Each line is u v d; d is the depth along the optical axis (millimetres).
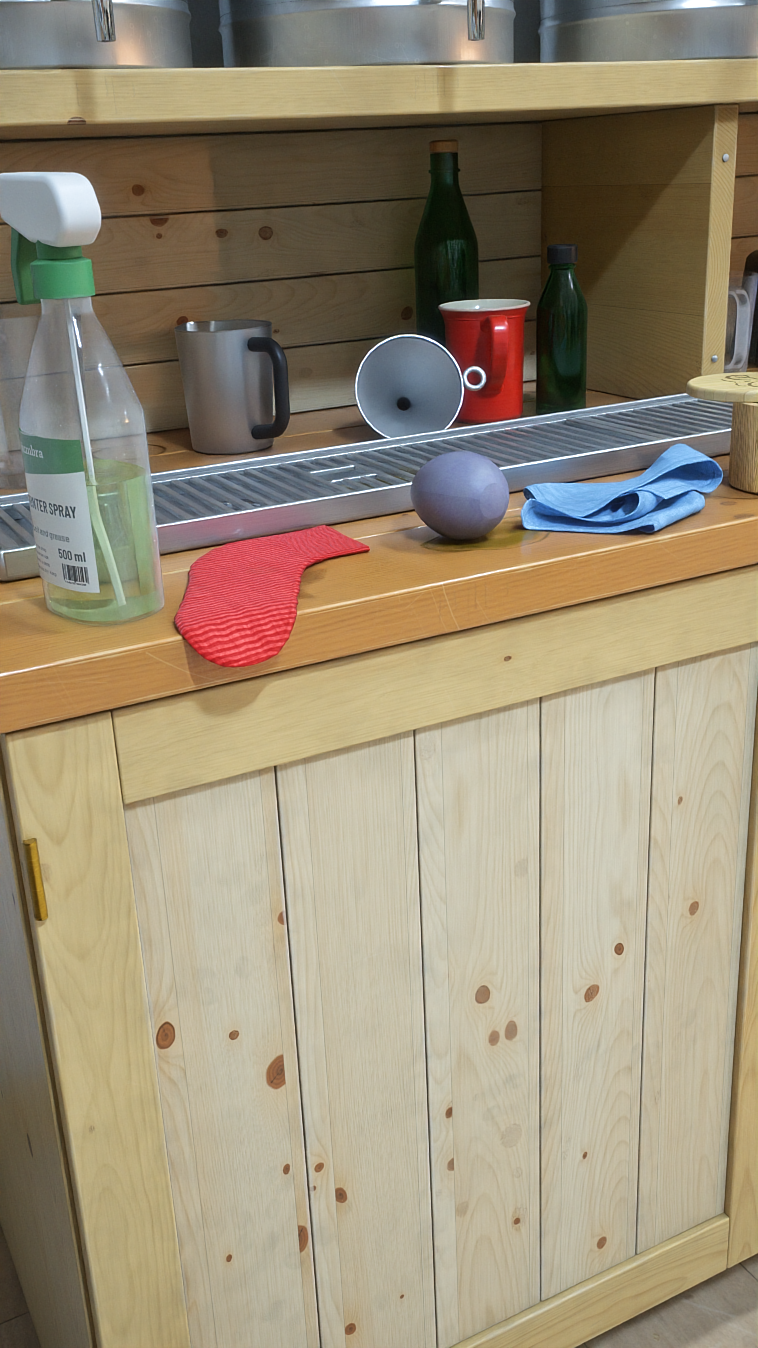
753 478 951
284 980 849
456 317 1229
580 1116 1027
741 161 1529
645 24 1146
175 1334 889
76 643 719
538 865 924
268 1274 922
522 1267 1050
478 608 811
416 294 1386
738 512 911
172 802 770
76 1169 810
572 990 979
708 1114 1103
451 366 1198
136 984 789
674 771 959
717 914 1030
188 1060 833
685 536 873
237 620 734
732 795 996
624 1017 1016
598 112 1211
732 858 1018
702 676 942
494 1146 991
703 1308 1247
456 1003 927
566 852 933
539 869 928
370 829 844
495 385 1232
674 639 909
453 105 1027
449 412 1203
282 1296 935
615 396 1370
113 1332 863
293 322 1331
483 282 1419
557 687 872
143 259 1241
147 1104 820
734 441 965
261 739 777
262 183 1272
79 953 764
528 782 895
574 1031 994
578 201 1365
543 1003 969
